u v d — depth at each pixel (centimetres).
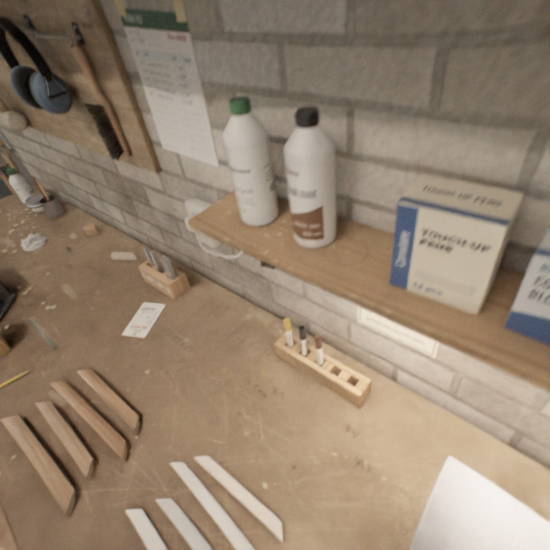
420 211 41.4
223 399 83.0
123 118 89.7
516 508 49.8
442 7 39.0
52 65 97.3
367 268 53.7
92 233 139.8
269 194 62.0
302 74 53.7
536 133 39.8
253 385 84.6
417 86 44.6
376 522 62.7
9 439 83.0
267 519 64.0
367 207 59.7
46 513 71.3
